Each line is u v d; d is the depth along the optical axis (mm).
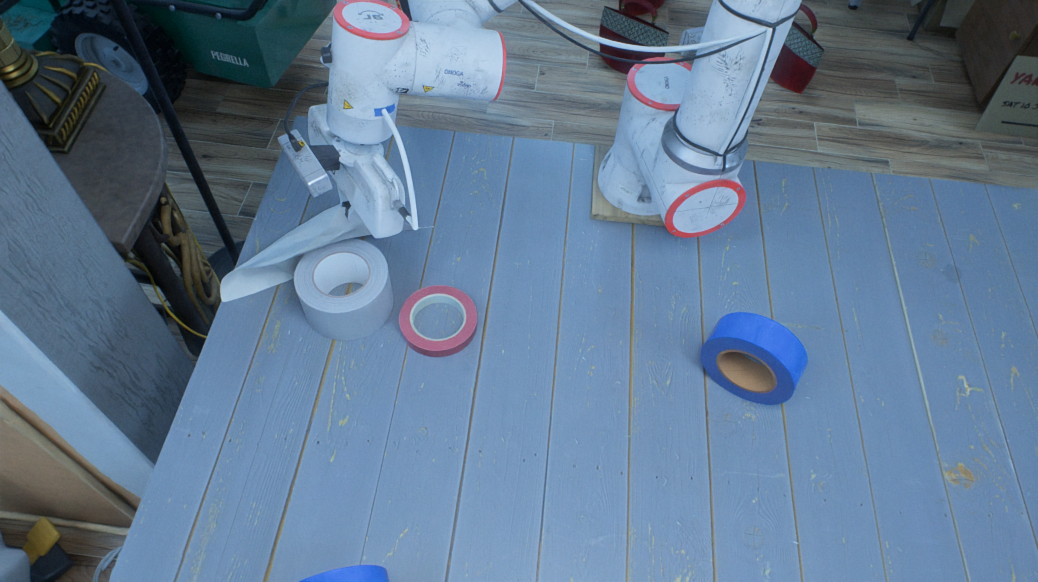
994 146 2675
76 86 1330
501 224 1205
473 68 809
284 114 2626
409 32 784
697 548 918
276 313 1091
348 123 824
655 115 1053
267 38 2316
